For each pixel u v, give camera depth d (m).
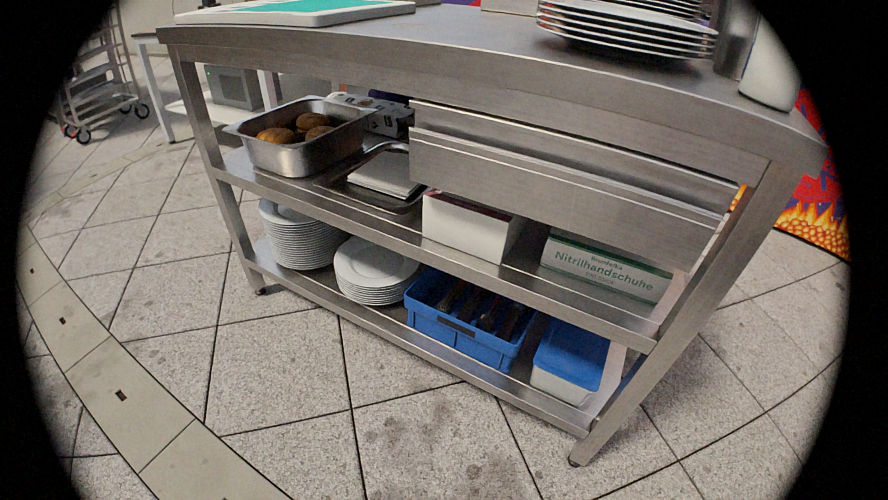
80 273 1.311
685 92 0.341
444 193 0.665
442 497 0.816
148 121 2.593
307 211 0.815
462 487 0.834
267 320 1.187
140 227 1.551
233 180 0.906
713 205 0.411
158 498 0.768
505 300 1.036
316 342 1.131
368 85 0.549
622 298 0.612
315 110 1.063
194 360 1.055
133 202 1.708
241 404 0.963
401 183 0.840
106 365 1.014
